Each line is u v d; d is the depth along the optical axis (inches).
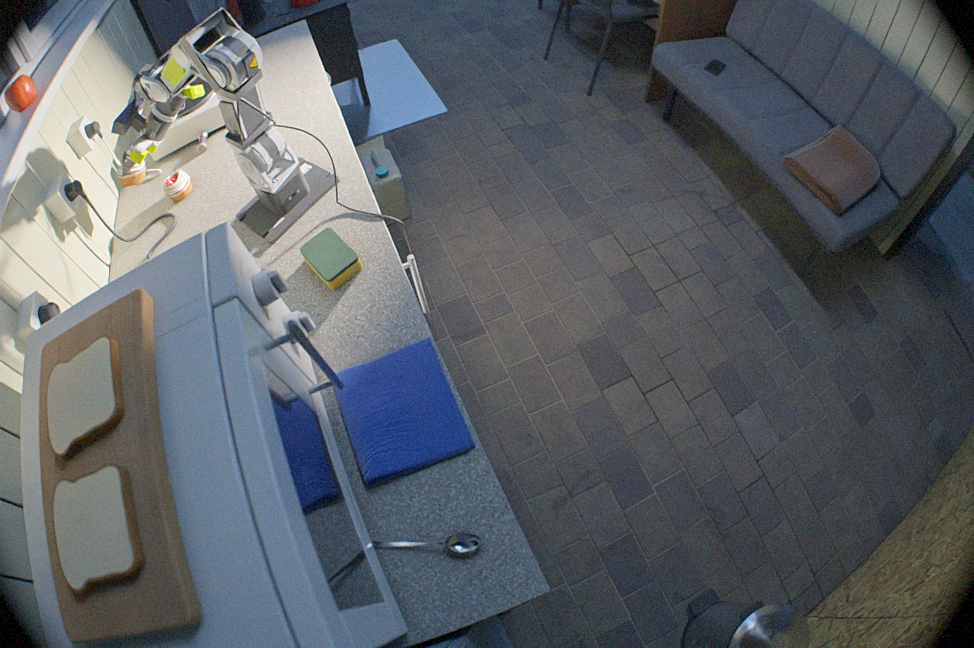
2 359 16.70
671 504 54.48
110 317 16.03
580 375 63.29
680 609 48.05
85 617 10.28
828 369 61.06
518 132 86.11
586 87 92.77
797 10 58.12
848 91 56.68
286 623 11.72
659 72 77.50
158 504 12.49
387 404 25.68
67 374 14.27
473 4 114.94
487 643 26.62
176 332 16.50
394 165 69.96
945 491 43.08
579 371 63.56
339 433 25.38
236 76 21.85
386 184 69.00
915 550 36.92
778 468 55.10
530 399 62.10
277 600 12.05
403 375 26.55
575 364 64.05
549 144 84.16
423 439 24.78
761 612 35.06
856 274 68.71
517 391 62.80
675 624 47.18
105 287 17.91
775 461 55.60
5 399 16.11
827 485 52.99
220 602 11.83
